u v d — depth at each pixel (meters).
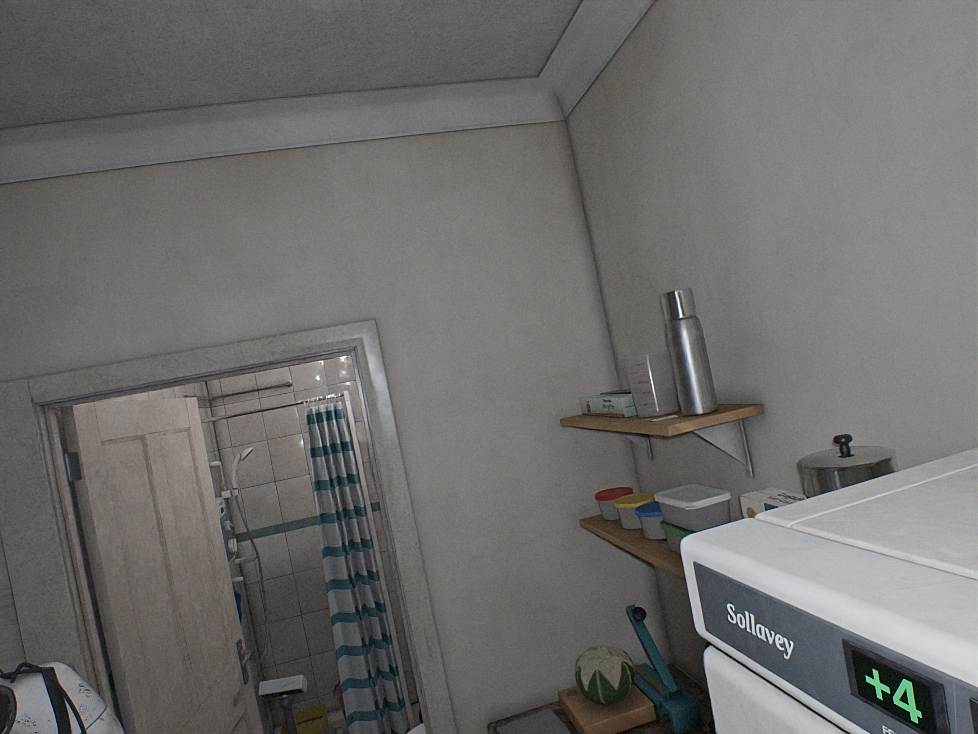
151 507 1.966
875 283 0.922
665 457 1.685
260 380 3.652
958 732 0.197
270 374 3.666
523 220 1.859
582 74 1.703
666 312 1.279
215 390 3.593
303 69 1.511
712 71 1.193
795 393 1.140
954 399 0.828
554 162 1.893
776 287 1.137
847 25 0.878
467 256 1.814
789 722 0.294
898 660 0.218
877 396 0.957
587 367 1.874
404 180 1.787
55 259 1.571
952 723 0.199
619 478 1.874
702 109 1.247
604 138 1.683
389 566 3.747
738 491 1.377
